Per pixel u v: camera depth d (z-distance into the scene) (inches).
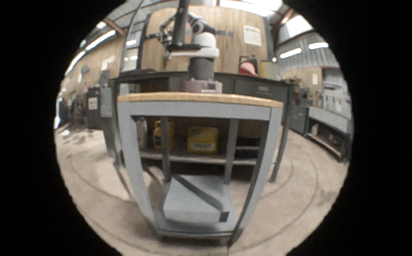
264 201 34.21
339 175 32.13
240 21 47.16
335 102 64.09
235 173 50.84
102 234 12.48
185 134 63.47
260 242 19.17
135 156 14.41
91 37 118.07
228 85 35.97
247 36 49.55
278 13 110.07
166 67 55.39
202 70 18.66
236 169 53.76
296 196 33.06
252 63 46.53
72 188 21.16
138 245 16.33
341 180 26.20
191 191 26.61
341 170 35.02
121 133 13.21
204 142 46.66
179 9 14.72
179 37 16.53
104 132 48.85
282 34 148.89
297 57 128.88
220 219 21.82
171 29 49.76
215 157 45.40
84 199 21.69
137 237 18.93
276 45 170.36
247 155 45.12
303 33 85.33
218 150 51.07
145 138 48.66
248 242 20.11
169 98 12.43
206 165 56.48
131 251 12.91
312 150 70.21
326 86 74.67
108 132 48.72
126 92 120.75
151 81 54.85
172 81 36.16
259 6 109.42
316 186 34.40
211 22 48.30
